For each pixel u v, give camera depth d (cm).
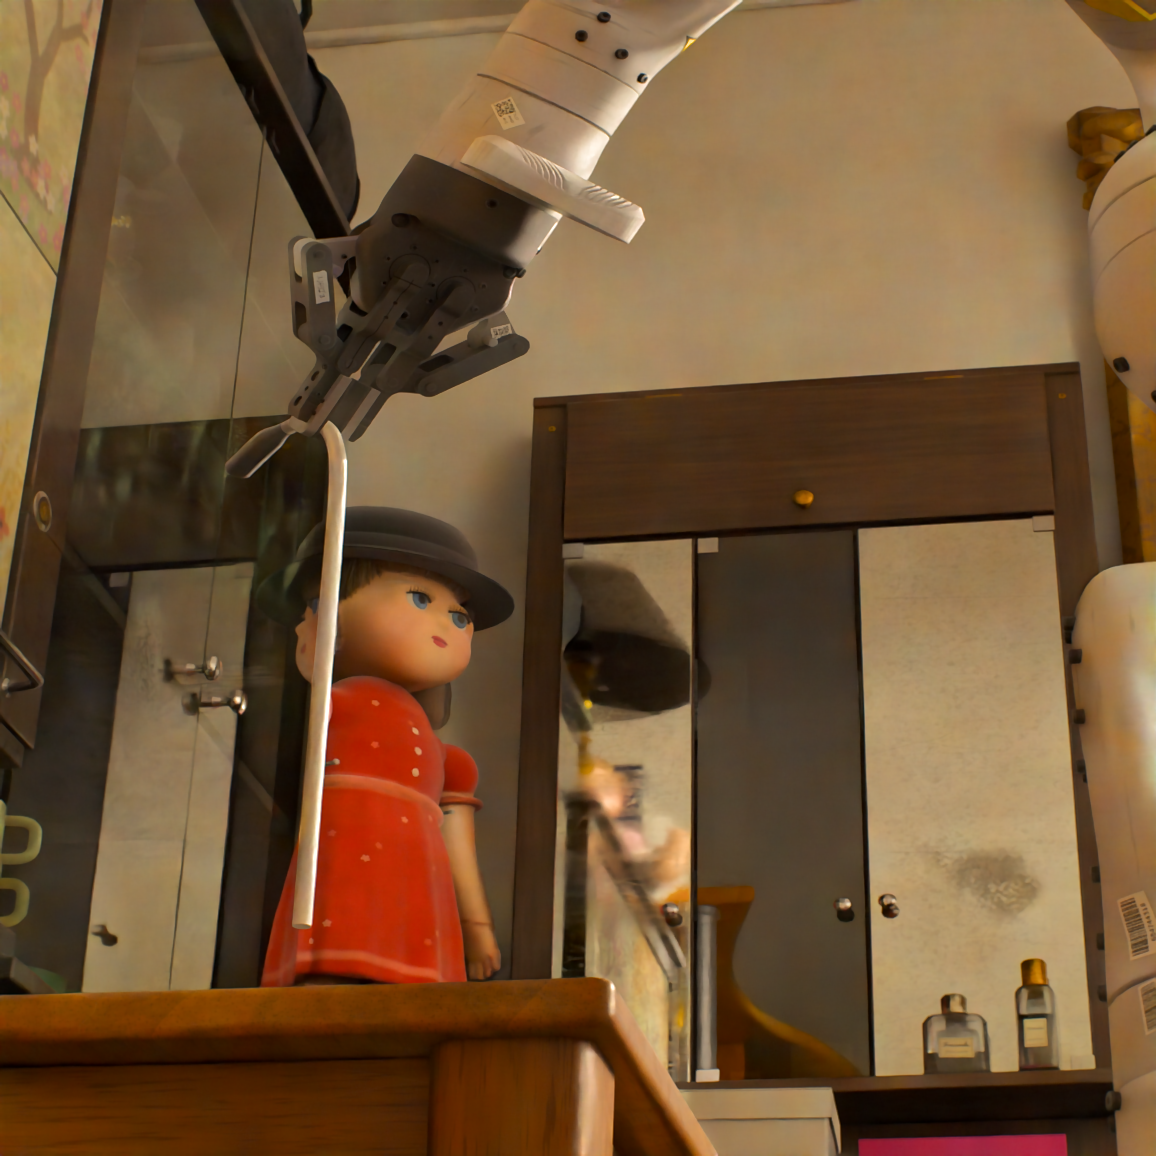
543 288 353.4
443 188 134.2
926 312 341.7
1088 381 332.3
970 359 336.8
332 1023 101.2
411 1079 102.9
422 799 293.4
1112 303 95.4
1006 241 345.6
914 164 354.5
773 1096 257.8
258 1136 102.7
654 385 342.4
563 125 134.2
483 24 377.4
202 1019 102.0
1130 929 78.4
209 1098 103.8
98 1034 102.6
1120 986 78.5
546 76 133.8
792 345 342.3
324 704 128.0
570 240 356.9
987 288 342.1
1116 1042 78.3
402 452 343.1
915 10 368.7
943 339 339.1
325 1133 102.3
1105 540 320.1
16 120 208.7
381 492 340.3
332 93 310.0
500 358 139.8
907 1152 251.6
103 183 224.7
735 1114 257.3
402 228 135.5
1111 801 80.0
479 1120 99.6
